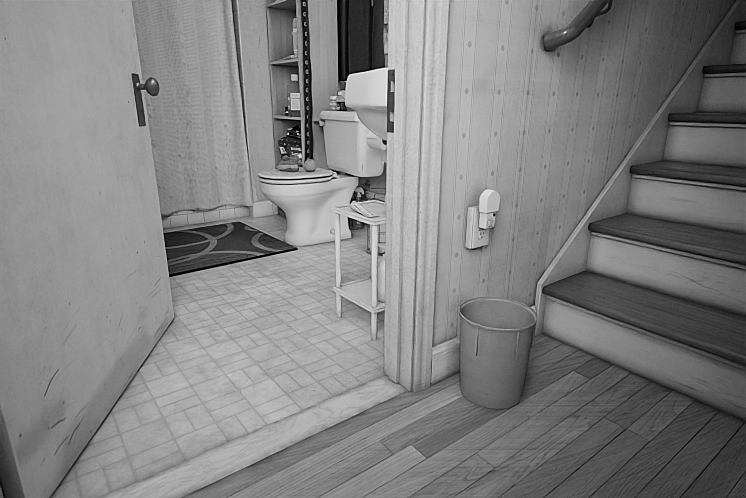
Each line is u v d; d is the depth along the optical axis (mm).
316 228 2733
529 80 1343
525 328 1199
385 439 1160
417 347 1306
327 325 1747
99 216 1206
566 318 1610
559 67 1414
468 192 1298
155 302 1581
